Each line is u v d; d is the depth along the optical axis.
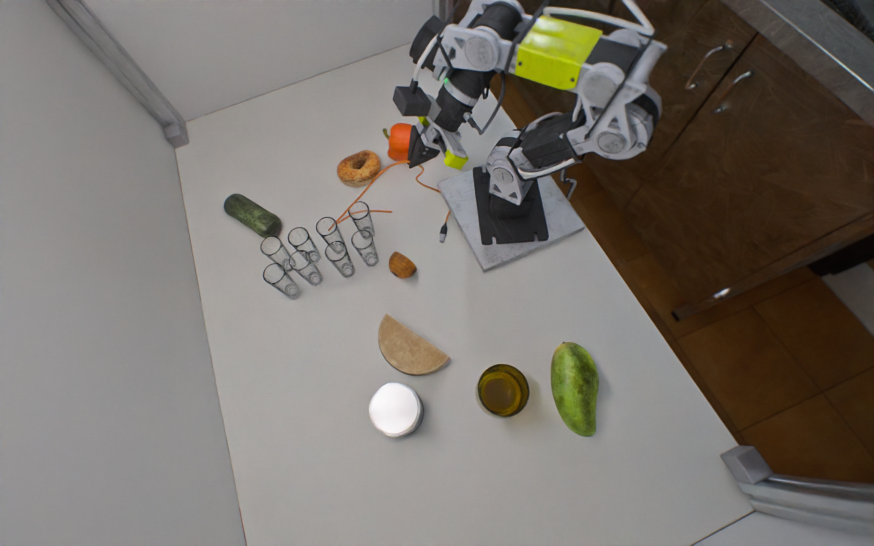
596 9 1.205
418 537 0.568
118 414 0.447
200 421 0.593
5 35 0.511
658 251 1.337
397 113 0.916
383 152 0.870
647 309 1.443
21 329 0.375
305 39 0.900
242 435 0.643
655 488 0.574
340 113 0.929
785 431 1.248
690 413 0.612
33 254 0.422
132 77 0.785
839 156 0.747
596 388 0.598
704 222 1.106
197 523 0.499
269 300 0.741
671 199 1.193
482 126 0.883
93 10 0.702
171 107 0.895
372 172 0.812
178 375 0.586
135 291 0.567
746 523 0.535
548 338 0.677
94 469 0.390
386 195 0.822
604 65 0.411
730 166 0.968
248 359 0.696
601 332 0.675
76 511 0.355
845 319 1.380
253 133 0.922
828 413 1.261
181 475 0.506
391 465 0.611
